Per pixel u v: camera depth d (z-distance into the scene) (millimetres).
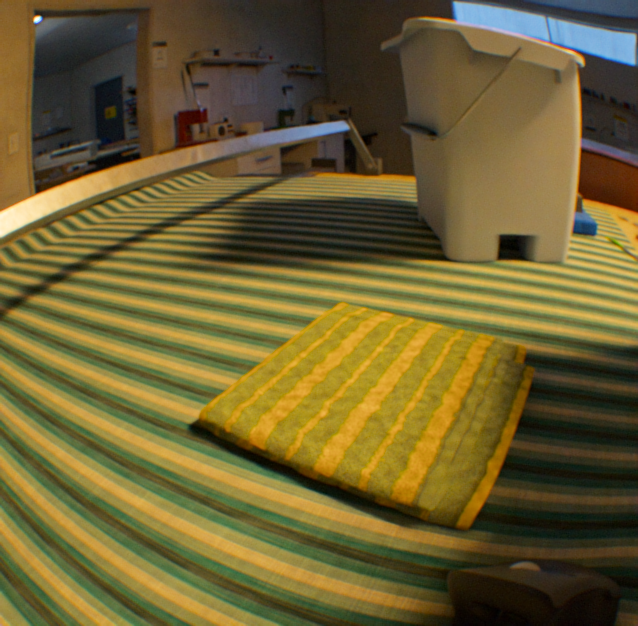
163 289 569
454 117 513
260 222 839
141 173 564
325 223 810
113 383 378
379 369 357
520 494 246
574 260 614
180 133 2808
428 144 625
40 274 674
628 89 3230
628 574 157
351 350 385
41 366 404
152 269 641
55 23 3026
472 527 229
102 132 6752
